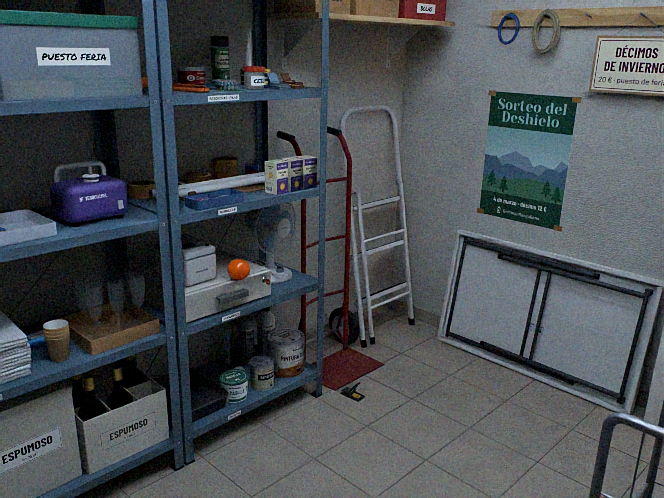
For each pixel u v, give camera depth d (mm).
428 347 3209
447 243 3283
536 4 2678
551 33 2659
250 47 2515
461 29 2956
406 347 3203
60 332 1845
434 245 3347
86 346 1935
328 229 3115
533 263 2882
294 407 2653
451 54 3023
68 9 1982
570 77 2642
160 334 2070
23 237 1697
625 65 2444
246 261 2452
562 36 2629
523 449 2414
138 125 2248
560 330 2848
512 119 2869
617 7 2440
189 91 1989
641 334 2608
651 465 1486
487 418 2609
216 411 2384
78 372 1872
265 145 2652
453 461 2334
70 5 1983
